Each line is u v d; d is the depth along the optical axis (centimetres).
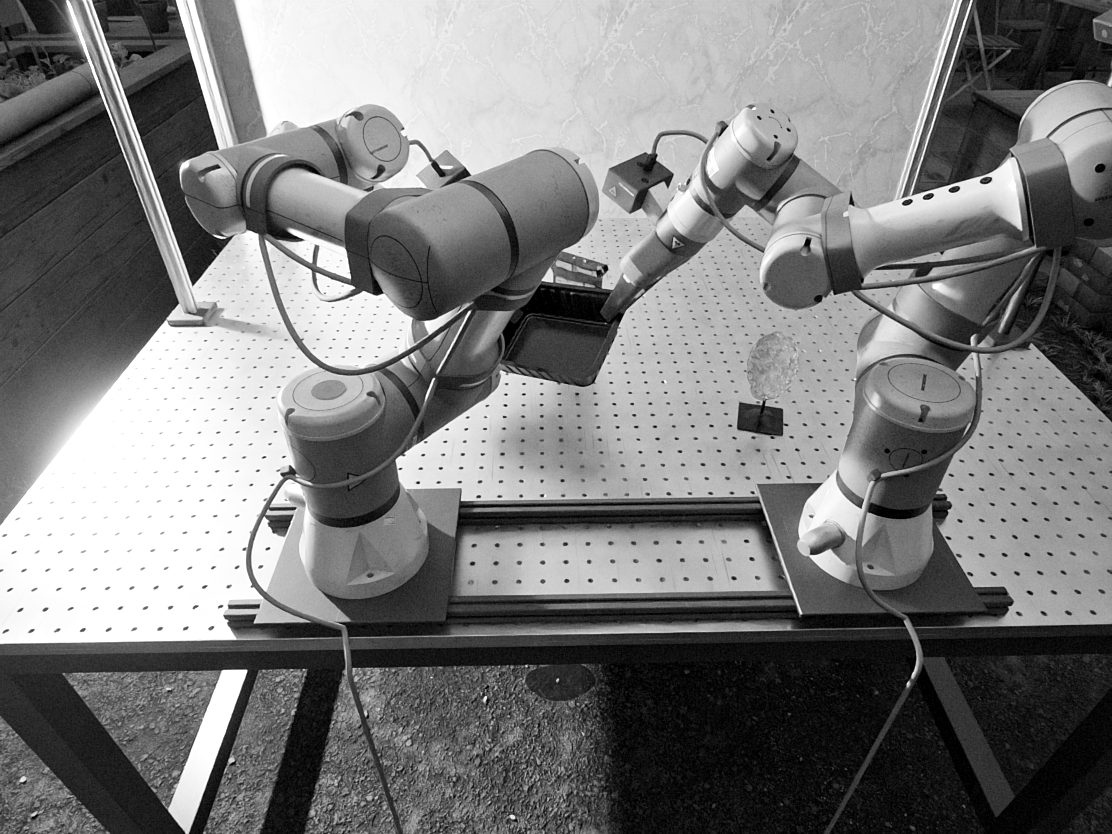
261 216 52.9
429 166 77.1
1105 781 93.6
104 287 233.7
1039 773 101.2
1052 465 88.0
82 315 222.2
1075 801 97.2
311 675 156.0
